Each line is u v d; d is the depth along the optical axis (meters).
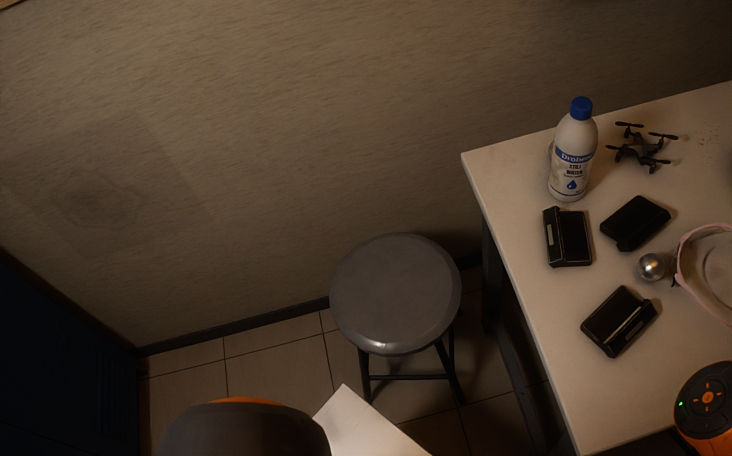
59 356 1.223
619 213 0.827
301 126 1.058
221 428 0.252
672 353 0.704
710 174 0.845
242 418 0.258
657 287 0.761
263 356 1.642
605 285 0.782
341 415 0.948
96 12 0.759
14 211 1.058
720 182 0.833
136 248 1.256
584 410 0.691
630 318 0.719
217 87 0.935
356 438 0.920
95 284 1.339
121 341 1.614
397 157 1.192
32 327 1.151
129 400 1.487
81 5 0.742
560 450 0.917
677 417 0.389
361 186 1.249
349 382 1.545
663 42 1.050
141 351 1.680
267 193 1.199
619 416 0.676
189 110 0.962
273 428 0.259
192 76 0.903
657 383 0.687
